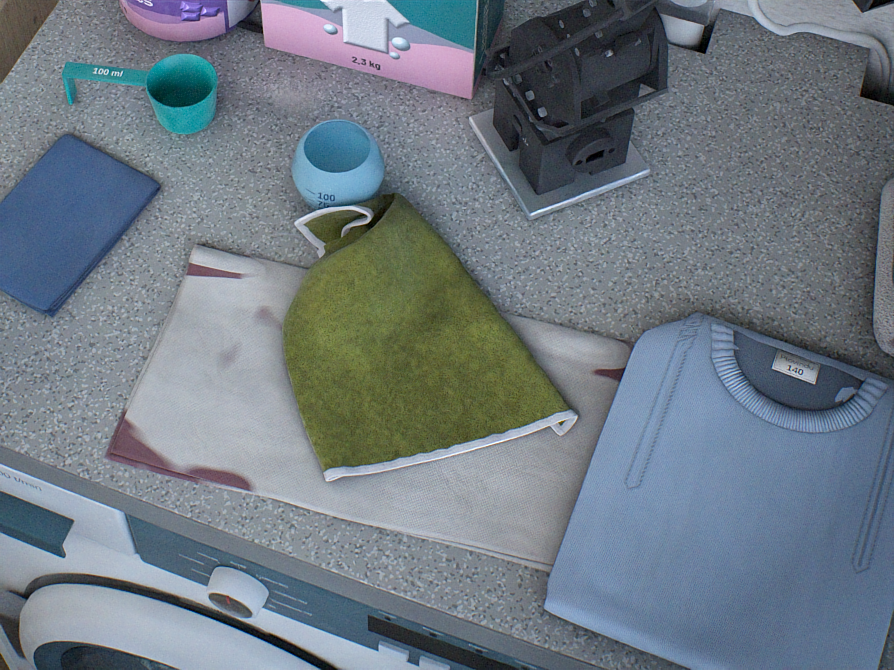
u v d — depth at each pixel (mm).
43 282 1237
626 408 1140
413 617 1087
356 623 1183
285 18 1367
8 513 1260
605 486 1101
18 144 1342
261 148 1332
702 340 1175
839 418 1126
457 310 1211
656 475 1104
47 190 1300
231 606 1194
